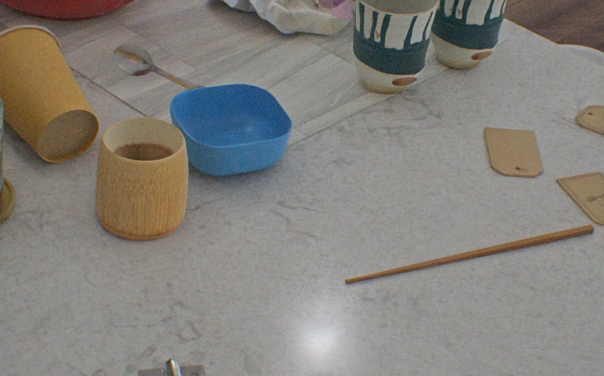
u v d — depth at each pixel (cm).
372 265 120.0
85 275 115.0
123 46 141.2
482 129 139.7
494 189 131.3
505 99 144.9
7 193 121.9
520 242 123.9
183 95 130.8
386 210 126.8
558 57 153.4
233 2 153.7
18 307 111.0
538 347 113.4
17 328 109.0
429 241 123.6
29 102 125.1
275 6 151.6
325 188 128.6
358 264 119.9
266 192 127.1
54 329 109.3
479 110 142.6
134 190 116.2
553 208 129.7
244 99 133.7
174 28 149.7
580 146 139.0
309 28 151.1
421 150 135.4
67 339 108.5
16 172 125.7
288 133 127.0
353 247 121.8
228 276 116.8
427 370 109.8
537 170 134.1
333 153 133.5
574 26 358.1
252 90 133.2
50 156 127.5
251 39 149.4
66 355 107.1
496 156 135.4
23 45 128.3
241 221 123.2
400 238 123.5
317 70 145.5
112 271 115.8
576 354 113.2
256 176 129.0
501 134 138.7
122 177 115.9
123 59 141.5
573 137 140.2
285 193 127.3
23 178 125.1
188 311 112.7
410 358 110.8
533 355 112.6
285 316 113.4
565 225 127.7
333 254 120.7
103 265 116.3
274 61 146.1
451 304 116.8
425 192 129.7
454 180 131.8
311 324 112.9
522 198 130.5
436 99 143.5
